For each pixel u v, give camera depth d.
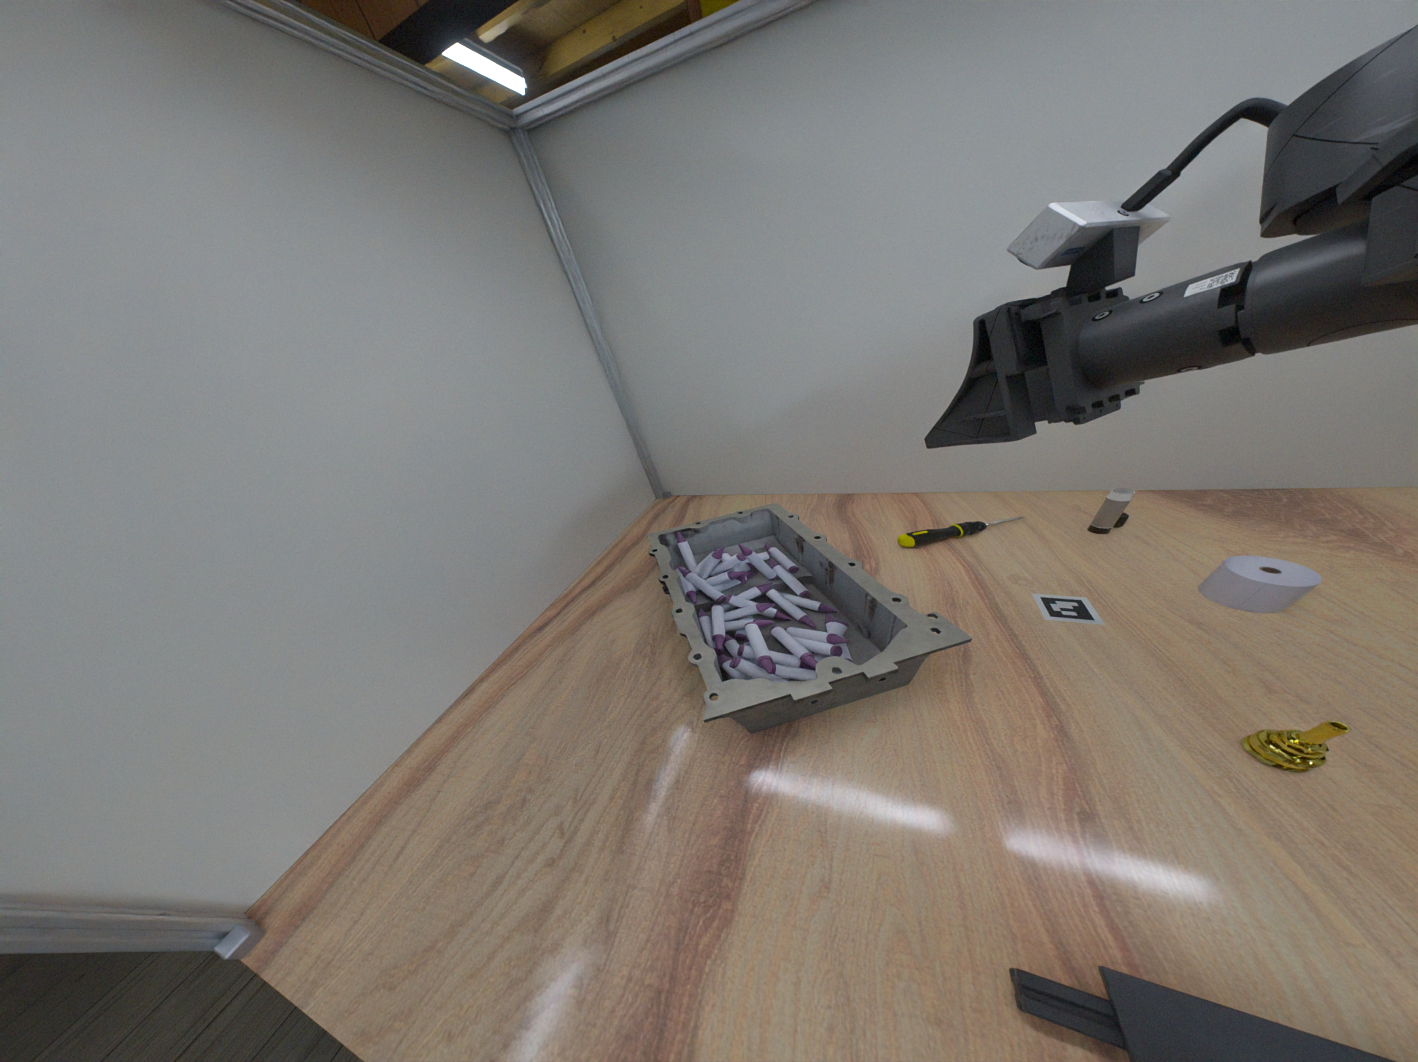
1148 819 0.300
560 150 0.572
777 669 0.438
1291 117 0.155
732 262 0.613
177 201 0.294
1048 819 0.310
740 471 0.904
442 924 0.314
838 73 0.452
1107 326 0.208
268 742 0.352
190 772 0.311
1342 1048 0.195
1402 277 0.128
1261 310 0.166
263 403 0.341
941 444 0.308
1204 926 0.250
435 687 0.493
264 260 0.338
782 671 0.437
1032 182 0.471
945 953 0.257
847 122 0.477
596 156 0.565
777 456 0.847
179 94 0.293
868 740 0.386
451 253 0.490
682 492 1.003
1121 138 0.431
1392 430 0.544
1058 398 0.231
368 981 0.291
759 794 0.360
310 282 0.366
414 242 0.449
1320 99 0.147
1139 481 0.682
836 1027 0.238
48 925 0.247
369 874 0.354
